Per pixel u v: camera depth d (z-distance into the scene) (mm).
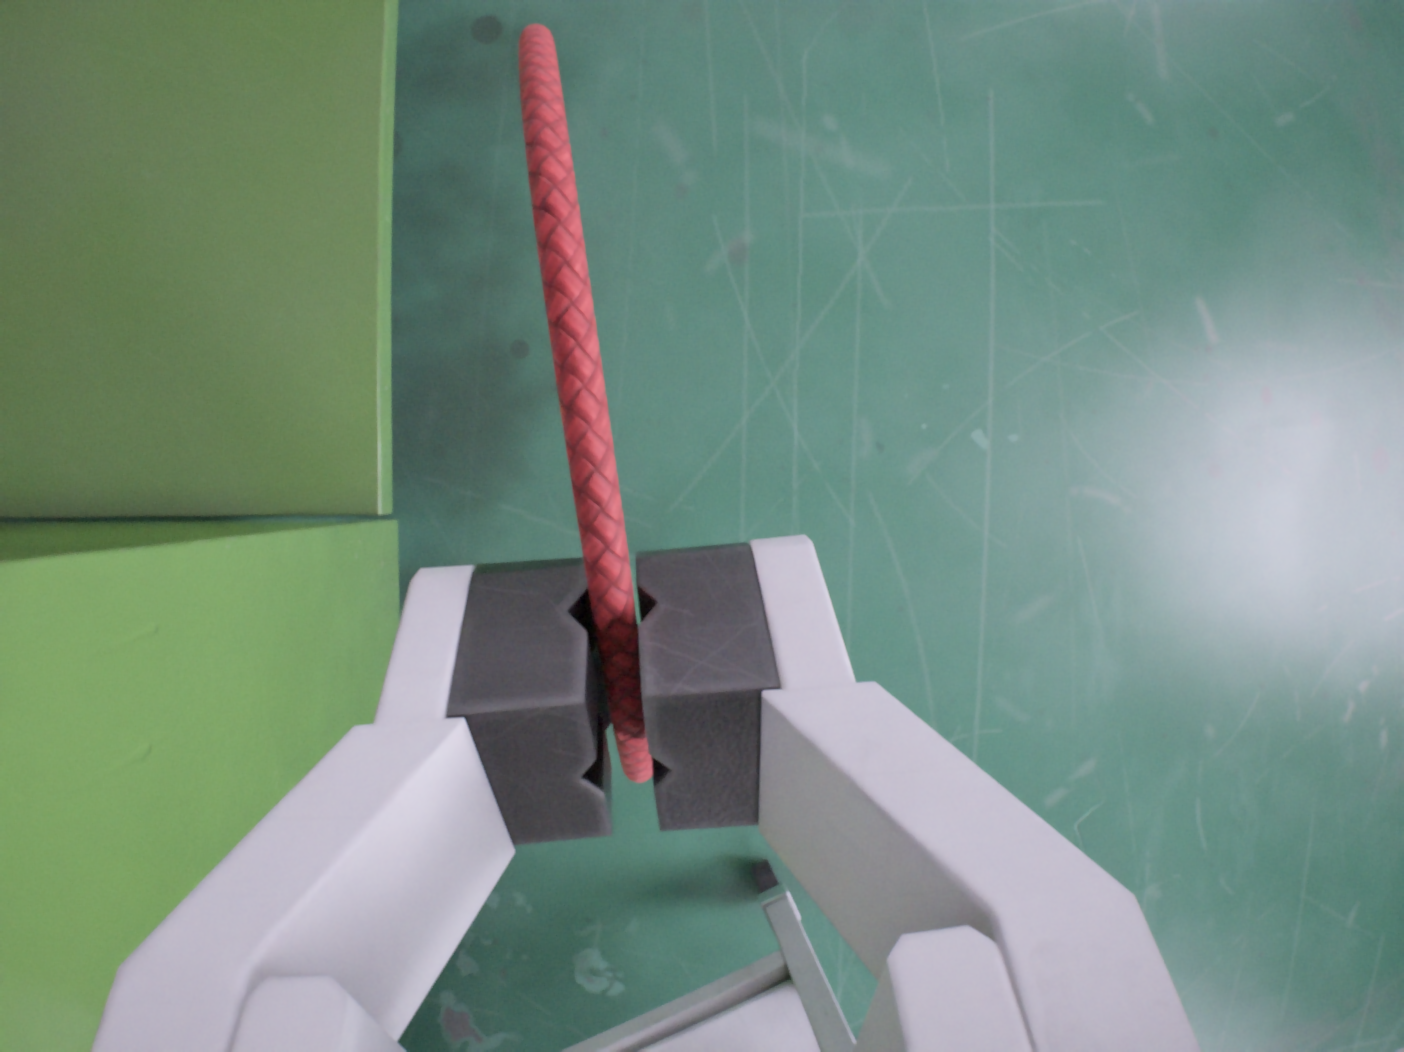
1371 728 1062
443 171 953
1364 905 1072
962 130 996
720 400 983
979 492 1009
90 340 741
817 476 994
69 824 288
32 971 256
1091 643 1025
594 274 969
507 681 55
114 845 318
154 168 741
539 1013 986
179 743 379
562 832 63
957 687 1013
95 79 734
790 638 56
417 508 961
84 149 735
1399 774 1069
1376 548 1055
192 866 384
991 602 1013
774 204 982
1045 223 1007
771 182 981
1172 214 1020
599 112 964
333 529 617
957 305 1001
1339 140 1038
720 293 980
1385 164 1045
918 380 1000
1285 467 1040
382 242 769
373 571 724
